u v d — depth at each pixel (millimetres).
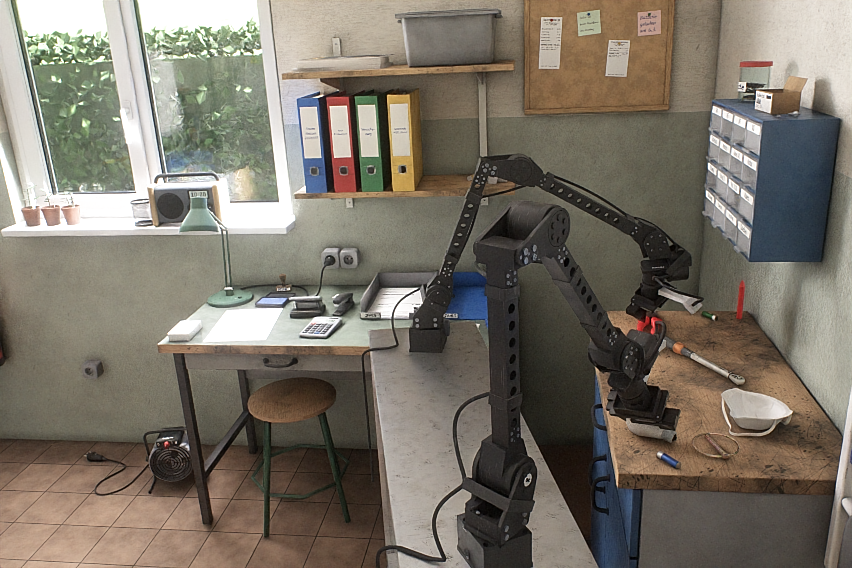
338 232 2915
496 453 1149
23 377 3337
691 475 1397
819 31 1628
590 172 2715
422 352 1993
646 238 1881
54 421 3397
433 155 2766
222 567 2552
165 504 2914
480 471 1176
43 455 3307
